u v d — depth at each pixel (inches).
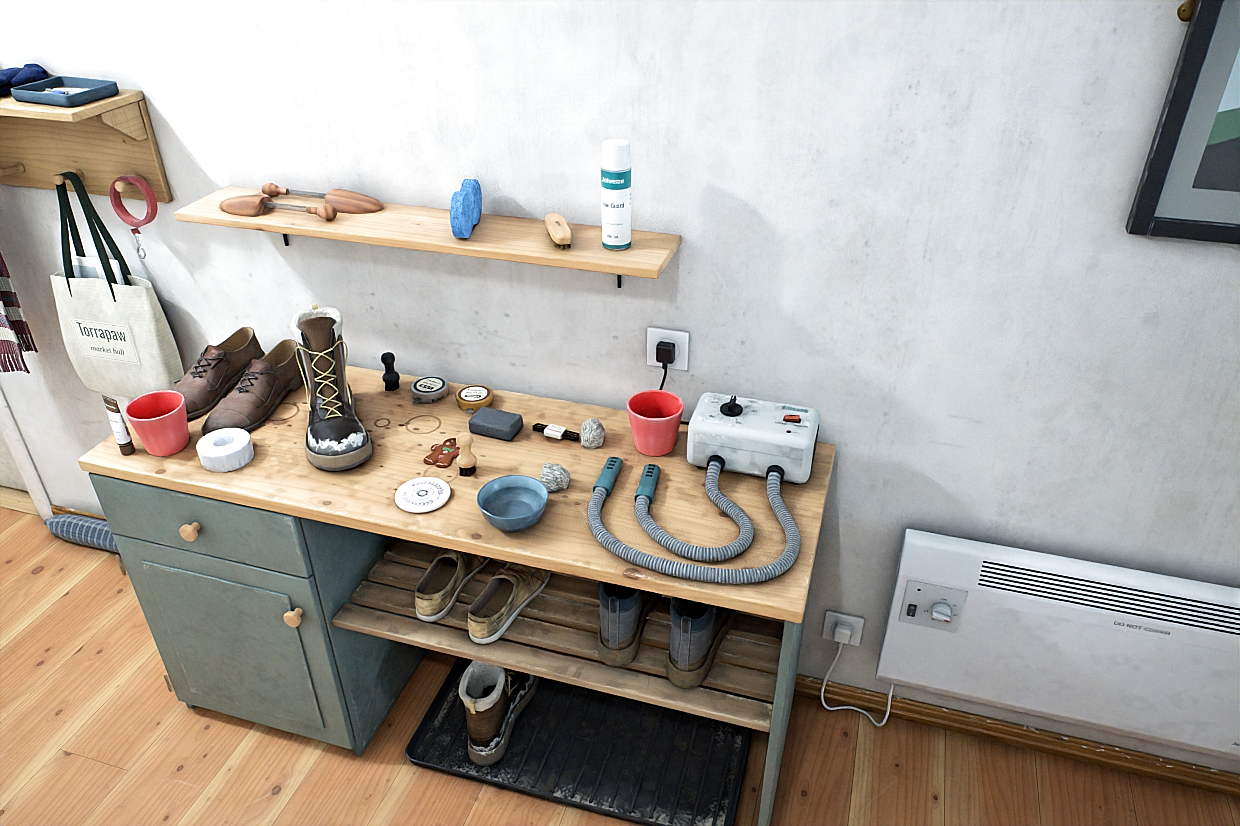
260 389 73.79
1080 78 53.56
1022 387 64.55
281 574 69.51
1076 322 61.04
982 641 73.33
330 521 64.41
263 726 84.06
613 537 60.23
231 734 83.34
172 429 68.67
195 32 69.59
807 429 64.92
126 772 80.04
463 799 77.60
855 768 79.90
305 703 77.71
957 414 67.14
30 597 98.46
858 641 81.11
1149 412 62.75
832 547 76.98
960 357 64.77
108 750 81.98
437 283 75.01
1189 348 59.72
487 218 69.21
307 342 69.07
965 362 64.86
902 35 55.20
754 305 67.47
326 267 77.59
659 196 65.25
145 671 89.67
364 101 68.34
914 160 58.75
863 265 63.39
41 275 88.56
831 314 66.01
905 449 69.98
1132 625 68.31
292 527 66.15
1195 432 62.51
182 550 71.83
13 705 86.28
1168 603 66.95
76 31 72.76
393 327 78.81
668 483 66.53
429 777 79.42
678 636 64.68
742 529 60.92
